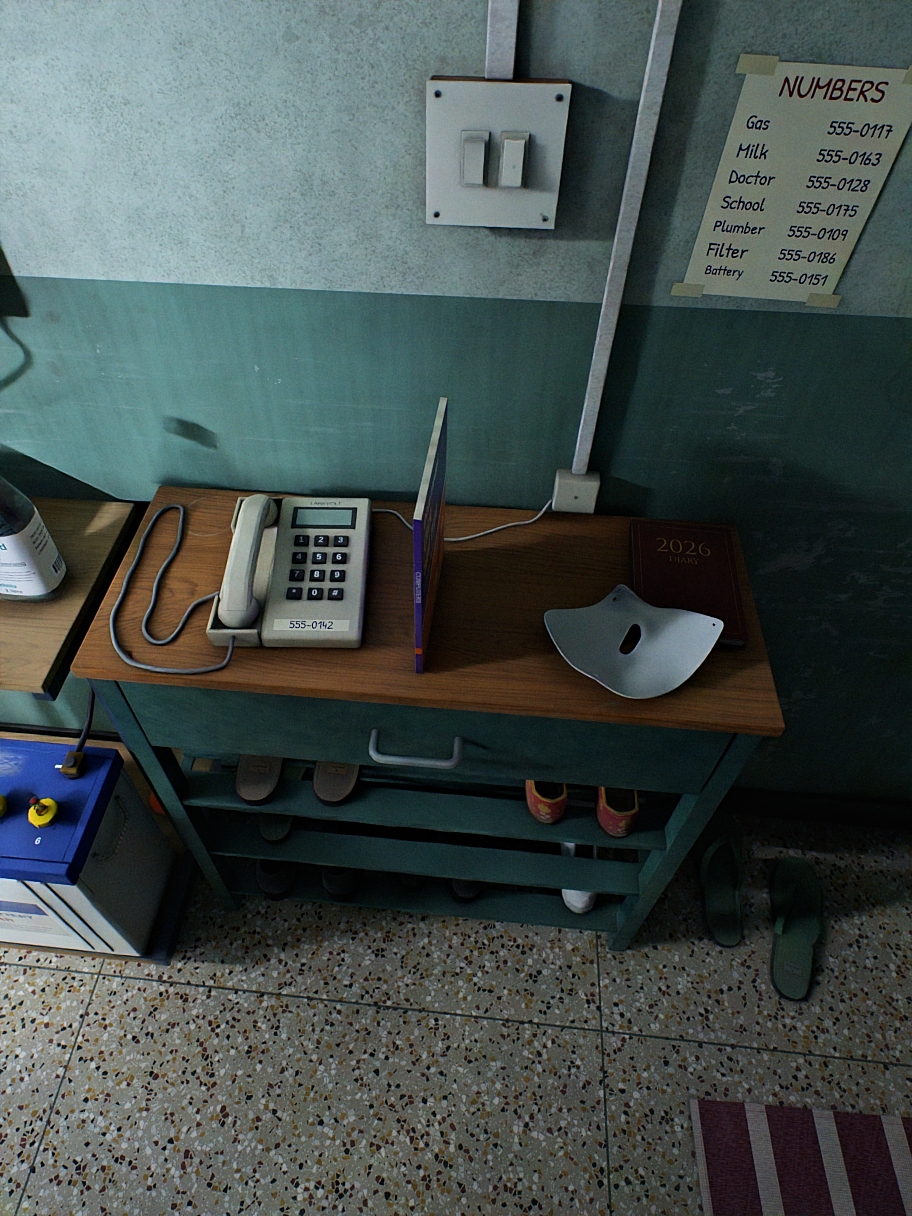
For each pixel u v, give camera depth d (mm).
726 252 763
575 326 841
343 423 972
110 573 1038
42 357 943
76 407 996
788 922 1462
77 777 1141
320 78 687
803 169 700
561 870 1262
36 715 1634
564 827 1117
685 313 817
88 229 814
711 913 1476
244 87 698
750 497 995
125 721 970
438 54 664
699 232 751
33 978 1419
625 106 679
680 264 778
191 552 984
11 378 972
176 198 780
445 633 895
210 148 741
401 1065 1324
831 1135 1251
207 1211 1196
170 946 1362
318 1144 1251
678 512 1026
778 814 1603
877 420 890
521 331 852
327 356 901
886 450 920
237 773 1157
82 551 1033
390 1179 1221
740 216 736
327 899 1415
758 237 749
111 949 1322
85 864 1110
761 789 1557
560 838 1107
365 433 980
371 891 1425
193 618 912
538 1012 1378
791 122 673
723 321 819
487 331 856
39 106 728
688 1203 1200
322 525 951
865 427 899
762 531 1036
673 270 784
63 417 1011
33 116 735
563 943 1455
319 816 1135
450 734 908
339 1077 1313
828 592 1111
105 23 672
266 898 1513
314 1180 1221
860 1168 1223
